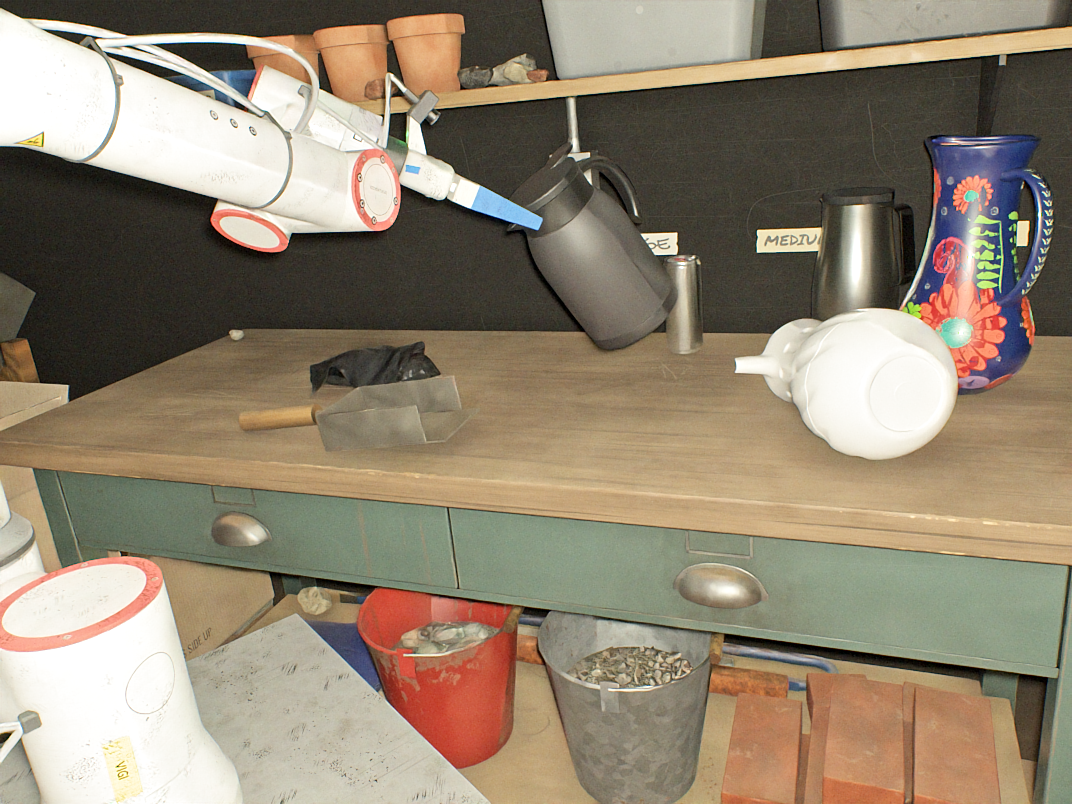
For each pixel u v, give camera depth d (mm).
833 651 1609
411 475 1007
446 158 1557
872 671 1476
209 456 1122
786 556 913
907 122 1274
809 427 929
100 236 1916
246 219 871
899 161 1296
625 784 1216
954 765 1044
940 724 1110
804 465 930
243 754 757
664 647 1365
